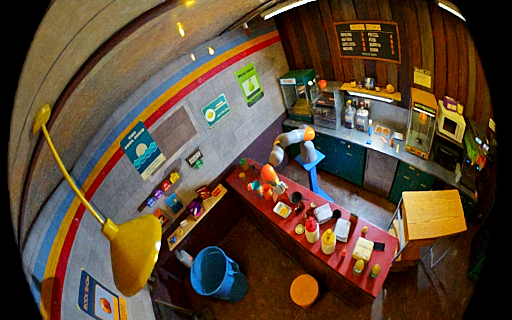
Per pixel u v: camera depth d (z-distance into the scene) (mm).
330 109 2306
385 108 1798
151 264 392
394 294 1085
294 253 1872
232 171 2763
